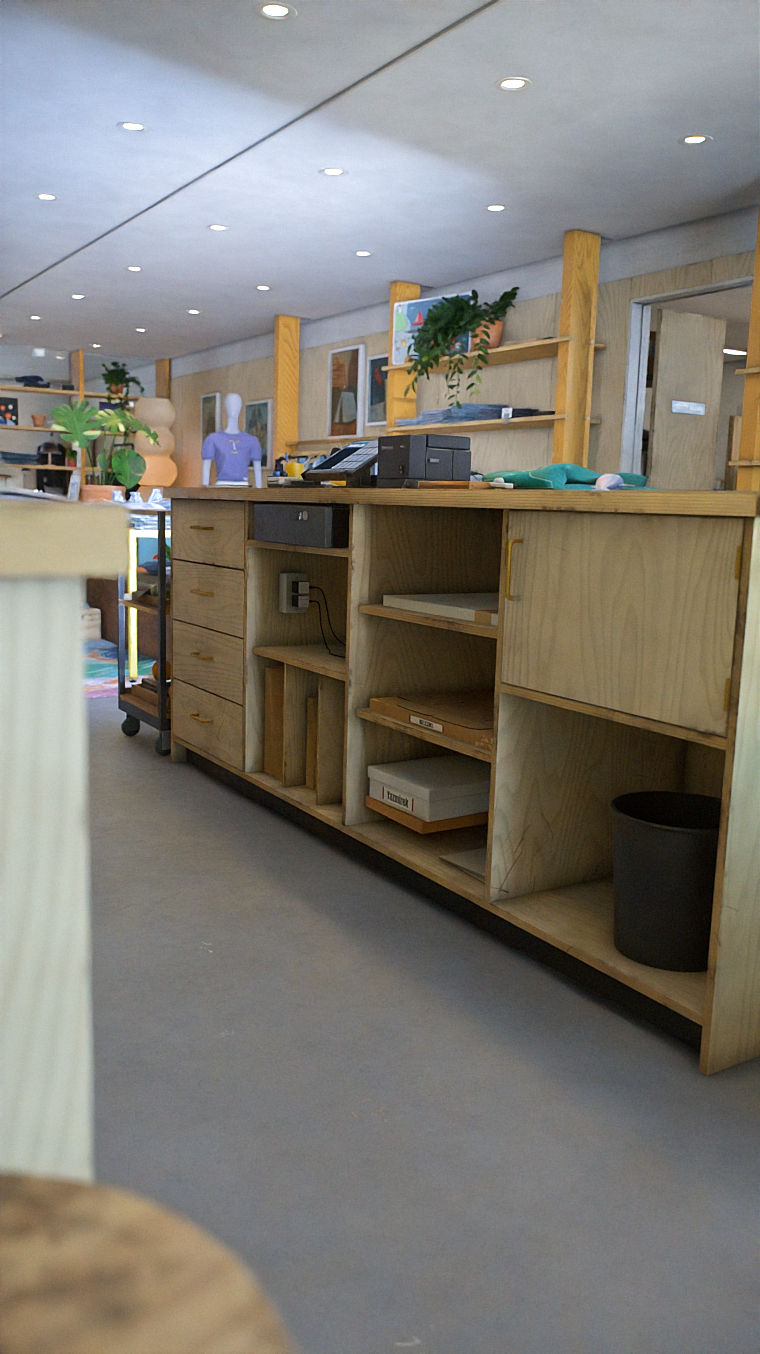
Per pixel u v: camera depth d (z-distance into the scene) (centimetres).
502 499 205.3
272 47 364.3
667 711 175.8
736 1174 147.8
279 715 312.1
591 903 221.5
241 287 777.7
